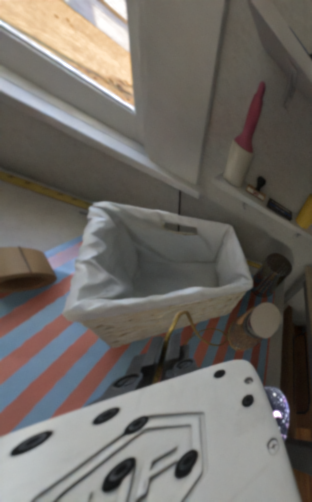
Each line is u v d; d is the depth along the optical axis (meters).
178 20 0.244
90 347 0.271
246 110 0.341
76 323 0.278
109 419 0.052
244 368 0.089
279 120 0.360
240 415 0.063
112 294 0.220
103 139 0.325
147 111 0.324
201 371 0.079
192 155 0.376
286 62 0.248
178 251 0.414
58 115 0.294
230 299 0.376
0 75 0.271
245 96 0.325
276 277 0.495
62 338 0.259
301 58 0.215
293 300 1.071
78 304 0.178
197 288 0.276
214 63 0.279
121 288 0.240
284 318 0.915
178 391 0.067
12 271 0.239
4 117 0.306
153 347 0.103
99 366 0.264
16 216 0.316
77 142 0.346
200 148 0.368
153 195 0.449
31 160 0.359
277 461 0.052
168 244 0.384
